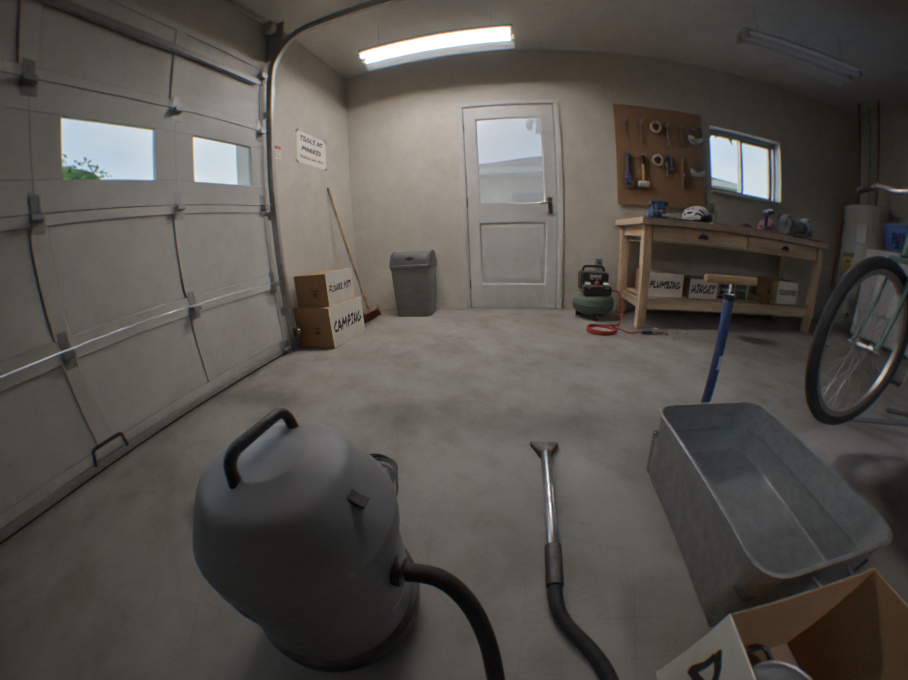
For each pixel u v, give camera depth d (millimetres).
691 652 244
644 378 1432
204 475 326
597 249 2654
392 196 2852
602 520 689
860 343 539
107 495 637
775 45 906
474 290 3018
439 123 2532
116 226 812
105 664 207
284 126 1820
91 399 730
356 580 303
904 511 301
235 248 1546
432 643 430
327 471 357
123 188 802
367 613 338
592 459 928
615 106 2148
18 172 369
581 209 2565
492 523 729
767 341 1748
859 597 153
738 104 1809
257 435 344
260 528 270
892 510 327
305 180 2180
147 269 1001
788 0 674
